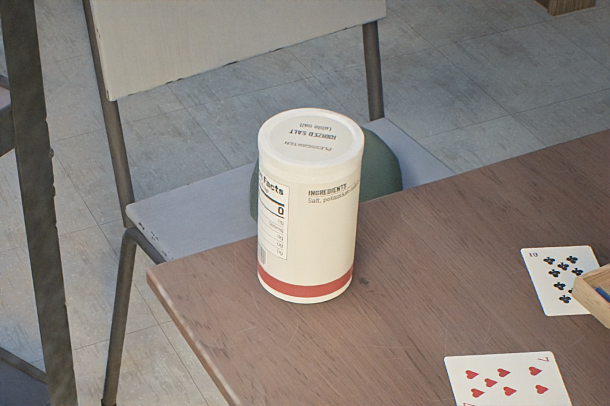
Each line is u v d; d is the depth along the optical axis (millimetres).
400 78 2695
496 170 1175
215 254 1096
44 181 1490
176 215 1595
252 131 2560
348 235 1011
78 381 2042
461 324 1019
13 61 1358
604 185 1153
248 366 991
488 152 2481
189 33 1539
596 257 1076
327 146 968
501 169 1176
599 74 2689
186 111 2624
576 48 2773
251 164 1673
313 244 999
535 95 2632
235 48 1577
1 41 2872
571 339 1001
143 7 1496
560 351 992
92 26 1502
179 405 1994
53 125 2602
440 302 1040
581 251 1082
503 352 993
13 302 2192
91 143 2548
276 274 1032
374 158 1495
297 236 995
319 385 973
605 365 978
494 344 1000
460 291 1049
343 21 1635
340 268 1027
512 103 2611
